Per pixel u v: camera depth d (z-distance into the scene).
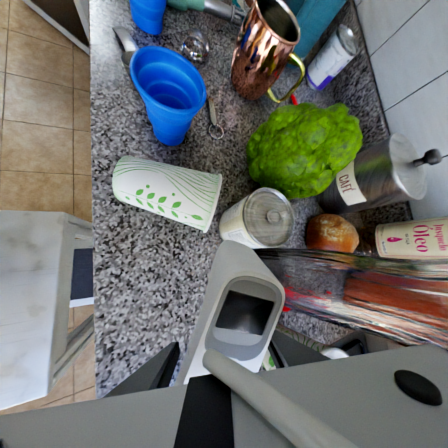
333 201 0.311
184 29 0.274
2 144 0.797
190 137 0.246
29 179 0.816
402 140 0.242
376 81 0.363
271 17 0.248
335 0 0.273
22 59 0.884
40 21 0.948
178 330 0.196
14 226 0.272
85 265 0.656
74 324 0.795
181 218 0.174
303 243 0.304
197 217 0.168
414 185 0.231
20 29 0.903
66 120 0.920
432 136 0.295
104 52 0.215
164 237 0.207
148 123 0.223
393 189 0.234
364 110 0.376
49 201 0.833
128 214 0.195
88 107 0.975
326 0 0.272
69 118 0.927
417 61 0.305
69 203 0.864
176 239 0.213
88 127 0.958
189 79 0.185
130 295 0.183
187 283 0.209
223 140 0.269
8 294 0.257
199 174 0.169
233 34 0.321
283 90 0.356
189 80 0.186
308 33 0.313
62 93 0.933
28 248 0.274
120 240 0.188
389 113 0.346
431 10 0.286
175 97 0.207
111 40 0.222
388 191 0.240
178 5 0.267
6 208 0.766
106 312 0.172
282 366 0.066
